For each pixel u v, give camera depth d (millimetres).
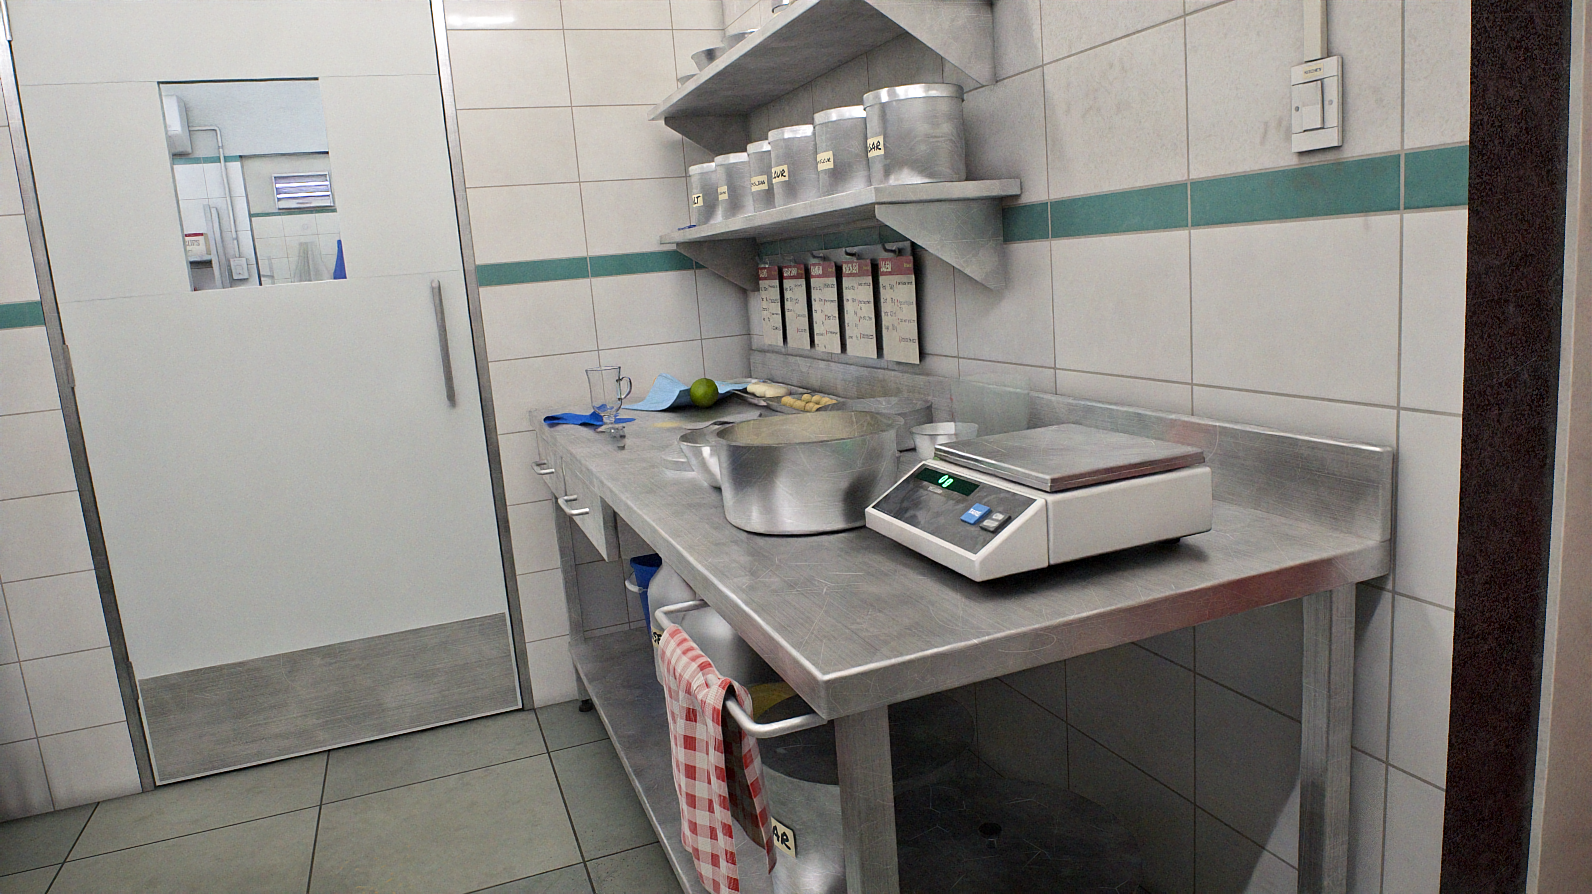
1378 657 1092
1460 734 1030
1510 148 943
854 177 1735
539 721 2788
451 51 2568
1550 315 996
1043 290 1584
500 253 2679
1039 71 1514
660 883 1997
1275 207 1142
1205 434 1266
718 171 2328
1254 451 1193
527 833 2217
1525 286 976
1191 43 1224
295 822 2332
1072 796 1324
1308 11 1050
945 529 1067
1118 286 1416
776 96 2478
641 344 2851
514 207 2676
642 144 2778
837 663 849
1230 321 1230
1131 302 1395
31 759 2423
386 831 2266
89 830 2352
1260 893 1308
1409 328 1006
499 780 2468
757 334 2905
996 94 1628
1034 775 1805
